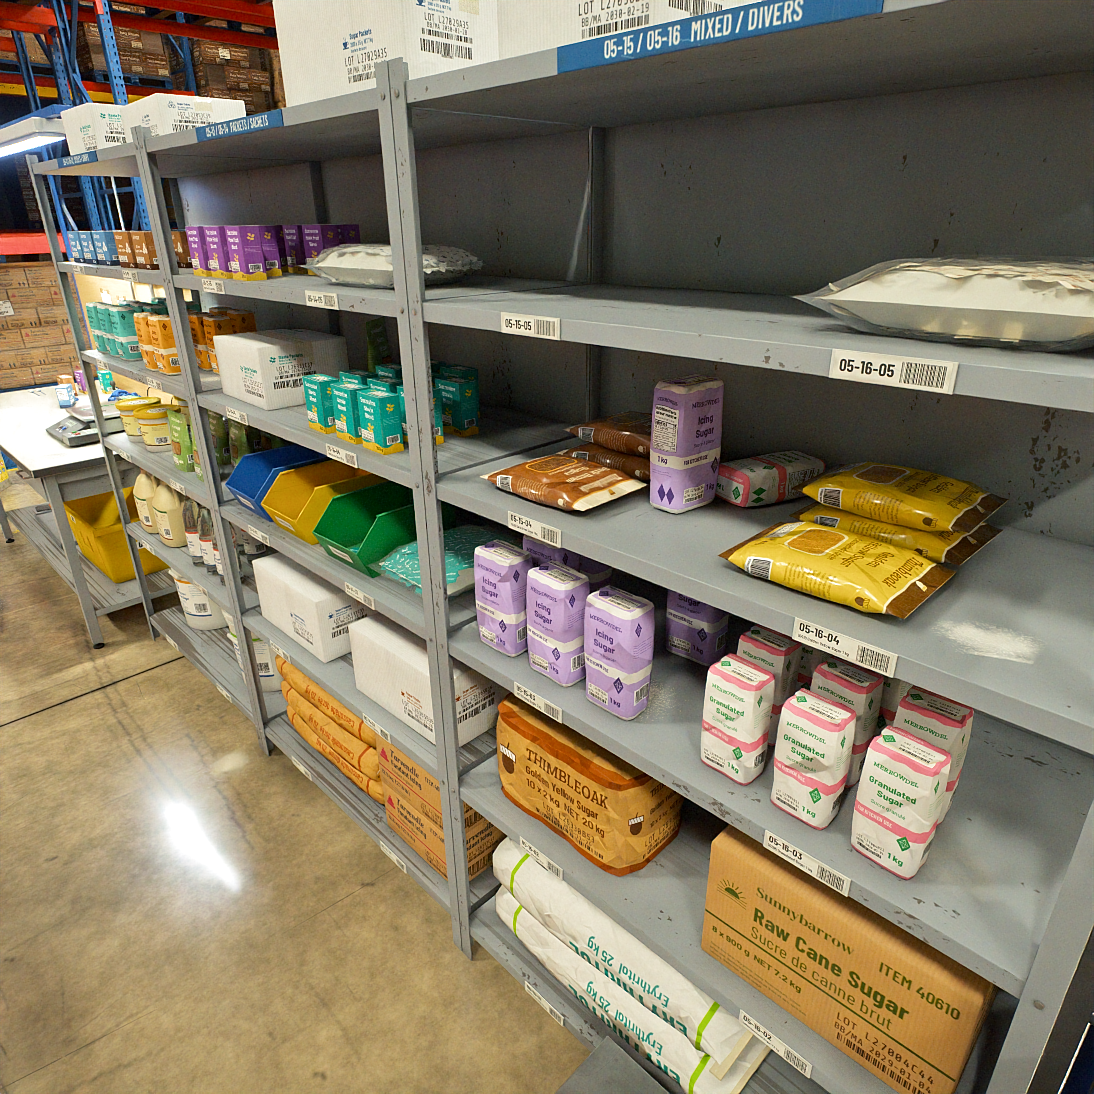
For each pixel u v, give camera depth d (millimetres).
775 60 845
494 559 1386
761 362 834
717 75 930
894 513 1020
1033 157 997
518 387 1856
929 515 990
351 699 1969
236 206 2627
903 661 818
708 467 1206
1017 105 993
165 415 2723
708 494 1231
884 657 829
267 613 2343
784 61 851
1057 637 850
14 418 3660
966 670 790
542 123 1379
